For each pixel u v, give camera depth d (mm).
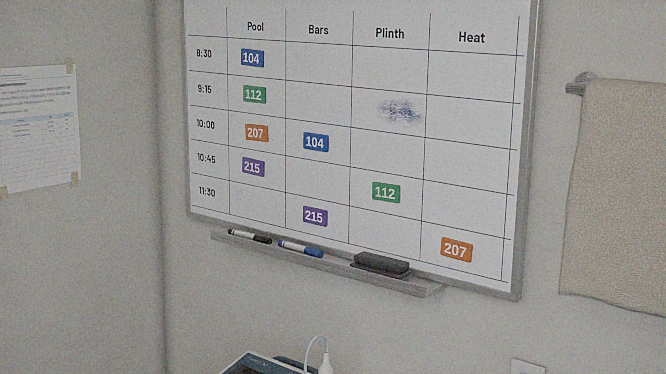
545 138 1431
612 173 1273
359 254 1660
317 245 1783
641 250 1266
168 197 2102
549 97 1414
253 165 1855
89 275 1975
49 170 1837
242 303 1998
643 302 1277
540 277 1485
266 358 1774
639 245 1267
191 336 2144
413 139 1583
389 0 1561
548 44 1398
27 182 1797
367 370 1784
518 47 1415
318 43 1687
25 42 1742
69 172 1881
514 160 1458
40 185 1825
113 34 1924
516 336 1538
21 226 1803
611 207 1284
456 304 1609
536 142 1443
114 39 1928
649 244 1256
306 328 1877
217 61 1880
